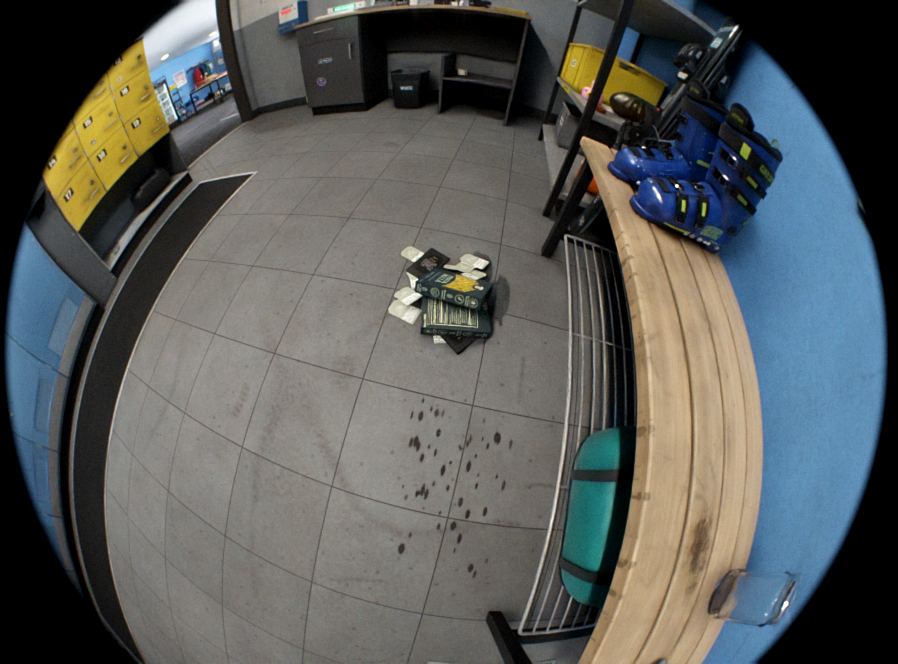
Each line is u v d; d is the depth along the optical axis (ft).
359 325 2.505
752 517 0.591
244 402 2.112
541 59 3.621
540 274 2.916
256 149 4.124
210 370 2.185
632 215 1.294
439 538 1.839
